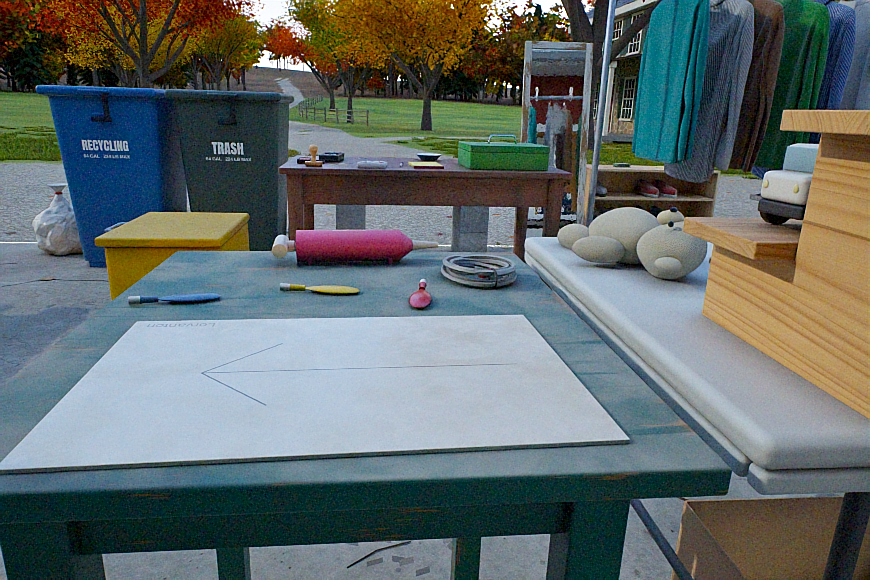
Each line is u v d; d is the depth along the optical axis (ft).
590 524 1.669
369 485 1.374
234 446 1.468
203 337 2.142
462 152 7.689
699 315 2.409
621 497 1.454
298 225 7.114
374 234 3.229
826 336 1.758
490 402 1.729
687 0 7.602
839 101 7.783
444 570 4.336
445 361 2.001
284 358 1.986
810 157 1.985
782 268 1.947
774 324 1.985
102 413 1.603
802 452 1.502
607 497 1.449
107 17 104.058
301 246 3.145
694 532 3.787
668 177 14.491
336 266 3.198
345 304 2.588
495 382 1.857
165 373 1.850
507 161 7.292
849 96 8.312
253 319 2.336
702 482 1.465
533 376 1.908
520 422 1.623
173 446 1.460
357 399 1.723
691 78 7.493
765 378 1.842
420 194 7.203
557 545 1.785
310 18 158.036
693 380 1.840
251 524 1.620
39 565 1.532
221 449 1.453
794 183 1.960
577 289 2.847
